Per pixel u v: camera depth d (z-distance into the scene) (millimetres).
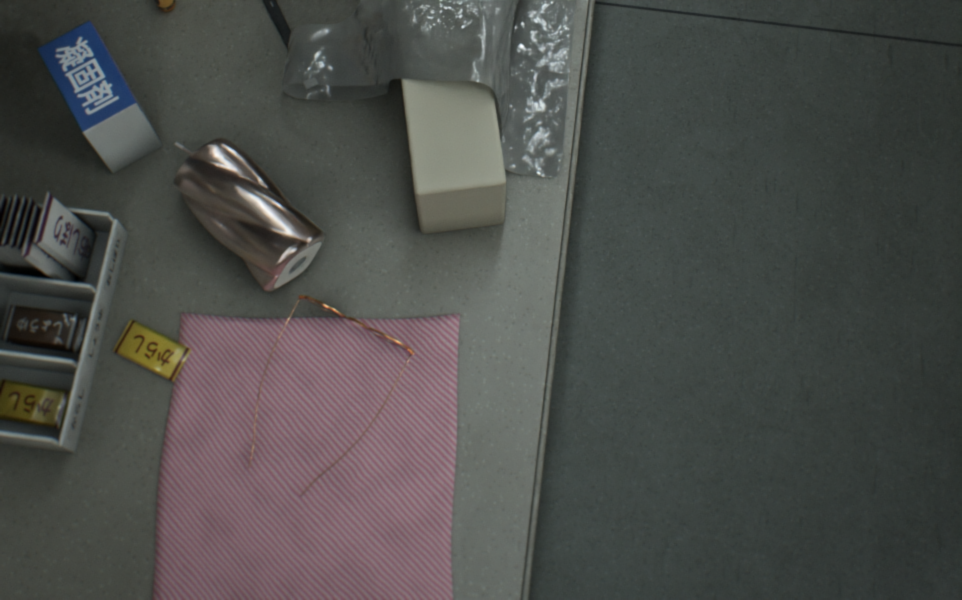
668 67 2206
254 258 1227
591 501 1945
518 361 1250
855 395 2004
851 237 2097
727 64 2208
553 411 1994
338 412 1230
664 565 1912
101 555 1184
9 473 1210
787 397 2002
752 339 2035
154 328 1261
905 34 2230
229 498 1201
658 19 2239
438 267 1284
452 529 1193
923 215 2111
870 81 2197
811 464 1966
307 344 1254
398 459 1215
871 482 1956
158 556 1183
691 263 2080
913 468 1964
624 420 1989
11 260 1217
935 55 2216
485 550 1187
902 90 2192
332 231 1297
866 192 2125
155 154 1327
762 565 1912
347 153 1328
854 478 1958
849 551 1920
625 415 1992
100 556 1184
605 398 2001
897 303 2057
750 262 2081
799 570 1910
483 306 1270
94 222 1266
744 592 1898
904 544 1924
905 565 1913
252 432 1224
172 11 1387
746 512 1940
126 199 1309
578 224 2103
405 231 1298
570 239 2094
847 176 2135
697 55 2214
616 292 2062
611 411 1994
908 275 2074
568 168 1323
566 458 1968
